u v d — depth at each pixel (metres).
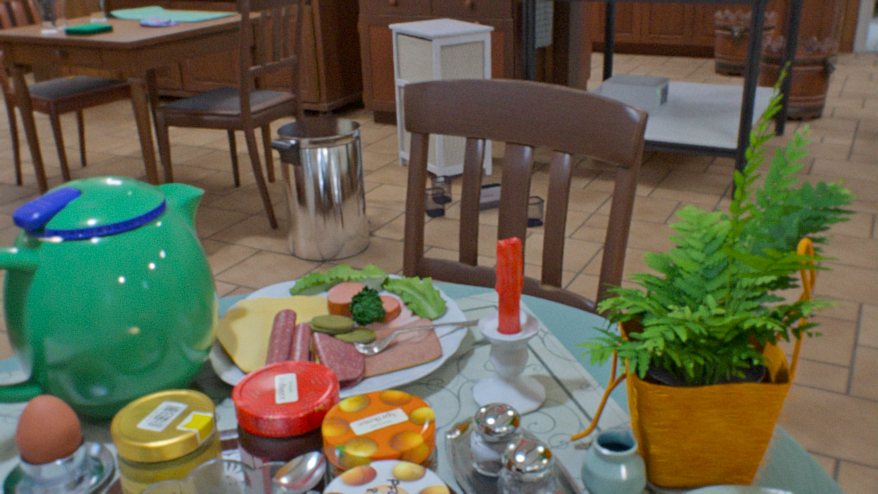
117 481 0.602
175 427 0.553
